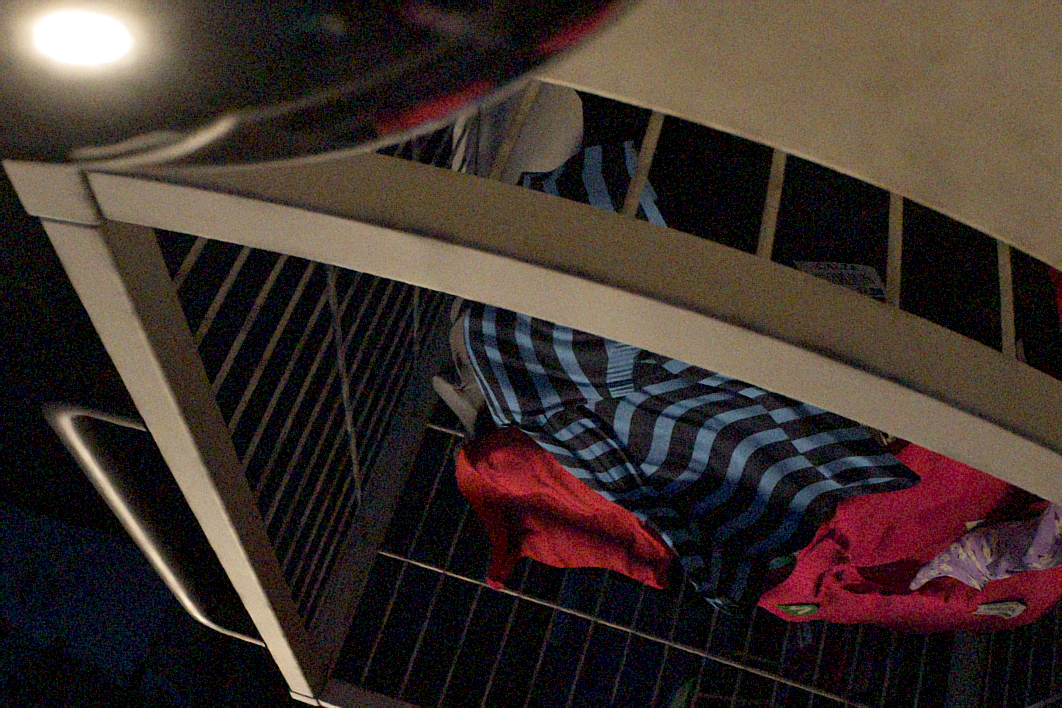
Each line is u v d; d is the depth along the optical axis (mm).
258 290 1539
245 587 435
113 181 174
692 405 356
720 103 112
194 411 285
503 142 181
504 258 163
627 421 384
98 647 2923
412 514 2245
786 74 102
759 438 352
